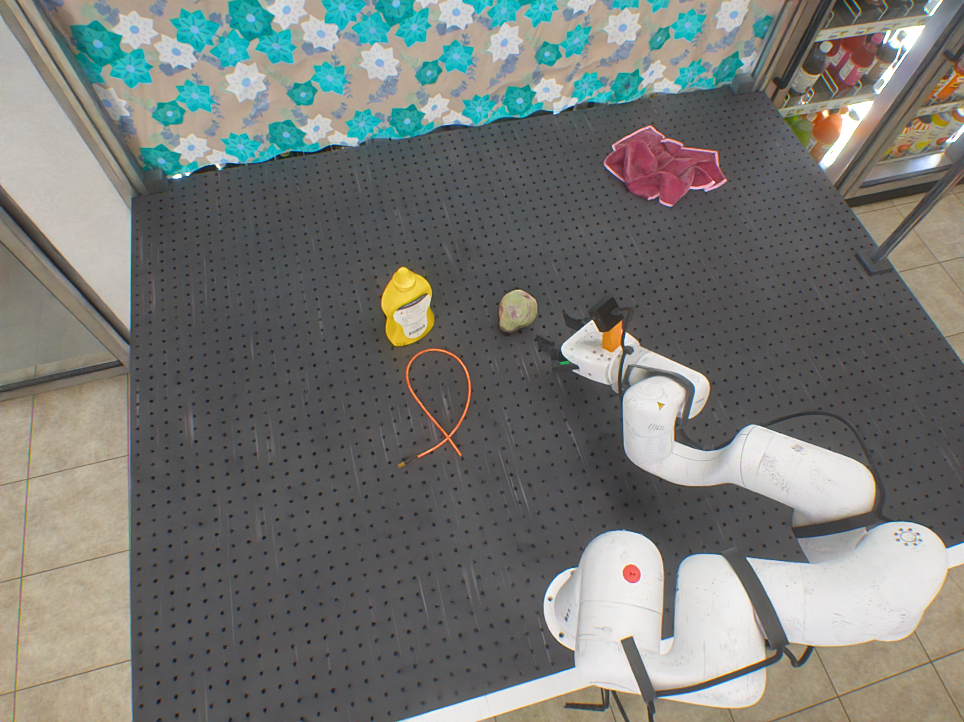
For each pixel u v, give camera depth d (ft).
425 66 4.368
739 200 4.589
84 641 5.669
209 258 4.202
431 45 4.263
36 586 5.891
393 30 4.036
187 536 3.293
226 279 4.120
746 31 4.848
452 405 3.710
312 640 3.062
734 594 2.132
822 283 4.231
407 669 3.010
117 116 4.080
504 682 2.993
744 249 4.359
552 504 3.431
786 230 4.458
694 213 4.520
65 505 6.282
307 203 4.465
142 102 4.014
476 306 4.063
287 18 3.813
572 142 4.844
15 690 5.454
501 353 3.894
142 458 3.498
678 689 2.025
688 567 2.270
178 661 2.998
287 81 4.173
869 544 2.112
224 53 3.881
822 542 2.534
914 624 2.213
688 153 4.808
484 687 2.980
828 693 5.615
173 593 3.187
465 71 4.484
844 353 3.959
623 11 4.402
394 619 3.120
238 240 4.284
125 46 3.691
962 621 5.944
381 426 3.632
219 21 3.716
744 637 2.067
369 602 3.157
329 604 3.147
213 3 3.619
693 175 4.534
